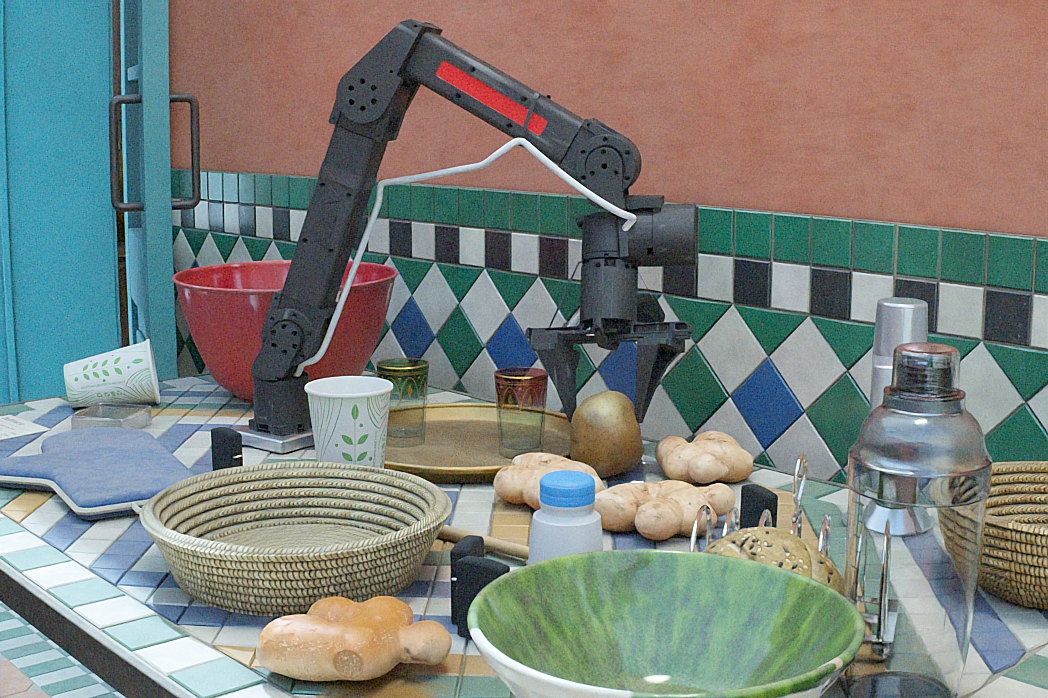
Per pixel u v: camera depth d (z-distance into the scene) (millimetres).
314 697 831
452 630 941
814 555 834
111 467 1265
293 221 2033
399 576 999
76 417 1482
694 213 1317
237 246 2164
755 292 1407
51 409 1604
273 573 937
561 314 1628
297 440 1422
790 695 647
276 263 1804
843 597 758
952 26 1201
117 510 1175
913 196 1258
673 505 1124
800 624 776
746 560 825
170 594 999
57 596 988
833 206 1329
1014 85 1163
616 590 829
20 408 1607
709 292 1454
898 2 1240
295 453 1414
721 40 1405
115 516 1186
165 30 1918
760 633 794
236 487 1128
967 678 845
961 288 1224
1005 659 871
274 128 2056
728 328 1441
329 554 935
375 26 1840
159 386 1738
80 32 3153
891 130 1267
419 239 1812
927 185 1245
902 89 1251
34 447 1422
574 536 913
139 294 2144
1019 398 1193
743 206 1413
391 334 1883
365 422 1191
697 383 1481
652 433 1541
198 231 2255
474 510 1221
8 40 3029
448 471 1286
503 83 1325
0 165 3051
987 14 1172
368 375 1813
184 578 977
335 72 1921
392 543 963
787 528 1163
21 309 3151
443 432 1494
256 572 937
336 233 1384
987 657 876
